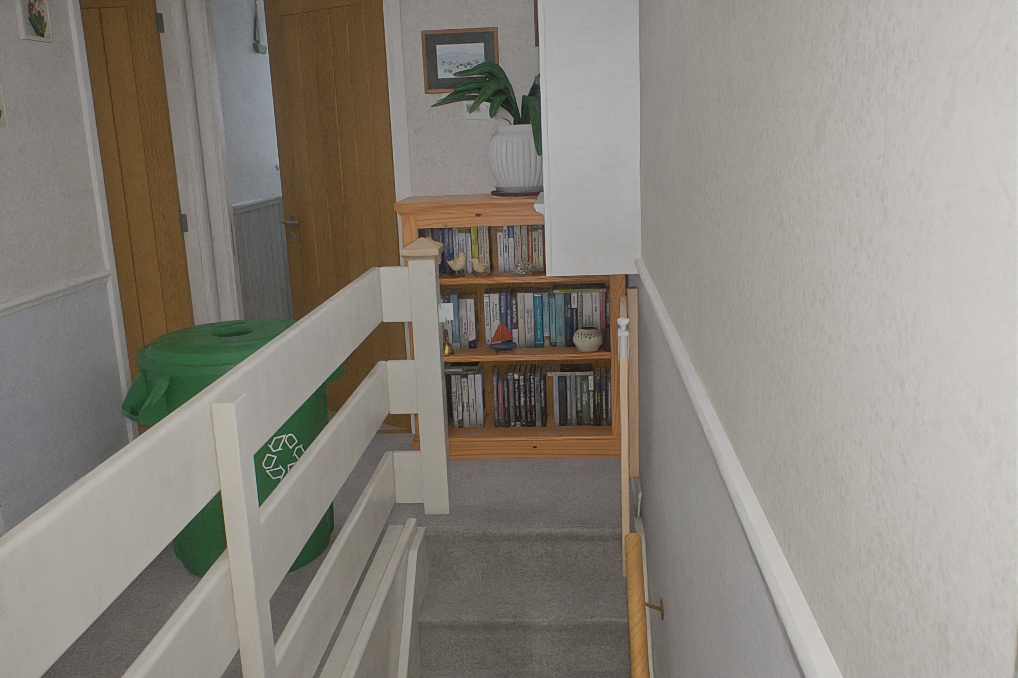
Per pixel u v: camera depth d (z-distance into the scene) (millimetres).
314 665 2286
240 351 2708
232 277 4100
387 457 3241
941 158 500
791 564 887
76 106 2983
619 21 2742
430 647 3066
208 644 1650
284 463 2833
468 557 3227
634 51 2758
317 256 4394
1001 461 437
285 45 4232
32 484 2697
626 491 2658
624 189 2853
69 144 2937
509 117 3851
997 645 445
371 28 3881
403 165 3910
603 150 2830
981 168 451
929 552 531
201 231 3943
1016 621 425
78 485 1266
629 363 3166
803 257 812
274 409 2033
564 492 3470
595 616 2988
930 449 525
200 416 1638
